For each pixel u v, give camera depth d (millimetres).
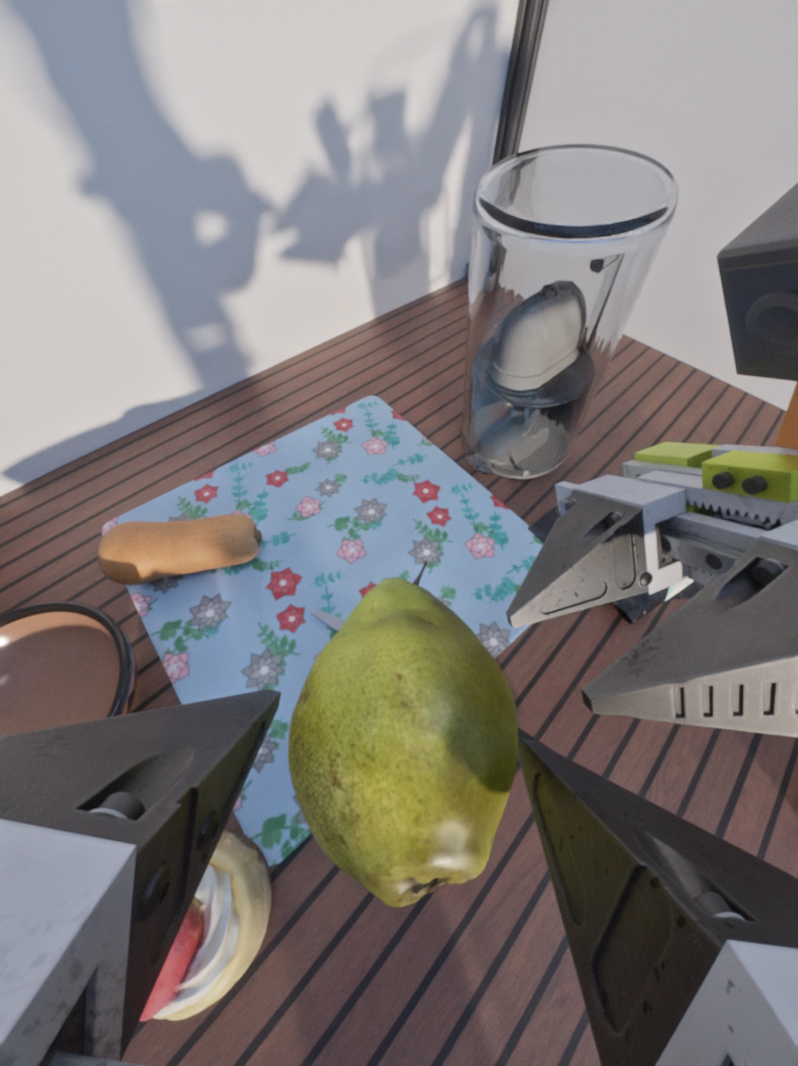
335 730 92
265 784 276
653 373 595
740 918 50
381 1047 212
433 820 79
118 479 429
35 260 321
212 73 328
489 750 87
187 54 310
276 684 314
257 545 359
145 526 332
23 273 321
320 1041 212
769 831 276
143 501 414
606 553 143
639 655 99
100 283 362
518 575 381
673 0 413
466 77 496
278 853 254
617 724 312
